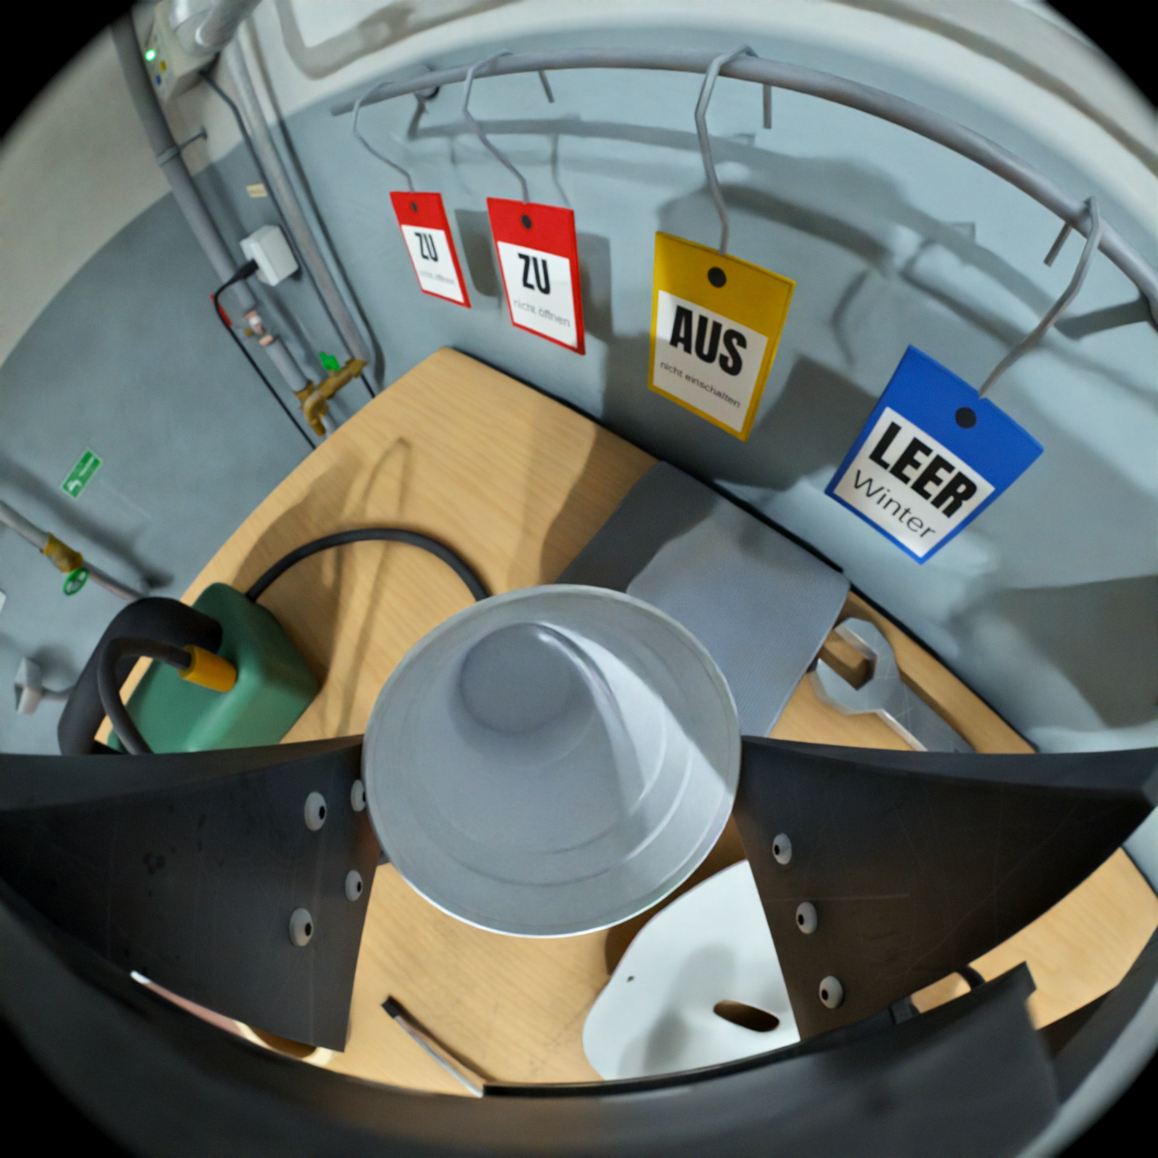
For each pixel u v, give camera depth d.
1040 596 0.158
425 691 0.101
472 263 0.280
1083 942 0.120
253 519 0.315
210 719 0.180
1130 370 0.062
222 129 0.245
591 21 0.083
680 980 0.172
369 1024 0.164
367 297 0.433
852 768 0.055
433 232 0.181
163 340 0.566
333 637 0.269
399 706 0.083
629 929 0.194
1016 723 0.224
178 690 0.185
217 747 0.185
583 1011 0.173
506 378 0.354
